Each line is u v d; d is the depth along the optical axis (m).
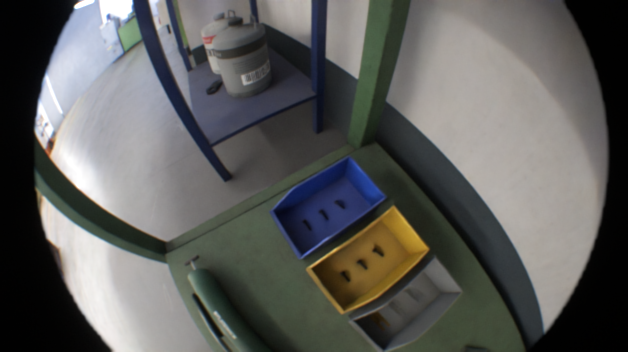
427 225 0.380
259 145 0.722
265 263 0.335
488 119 0.248
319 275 0.323
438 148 0.392
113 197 0.528
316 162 0.498
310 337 0.245
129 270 0.361
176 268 0.297
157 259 0.303
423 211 0.400
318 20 0.395
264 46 0.505
